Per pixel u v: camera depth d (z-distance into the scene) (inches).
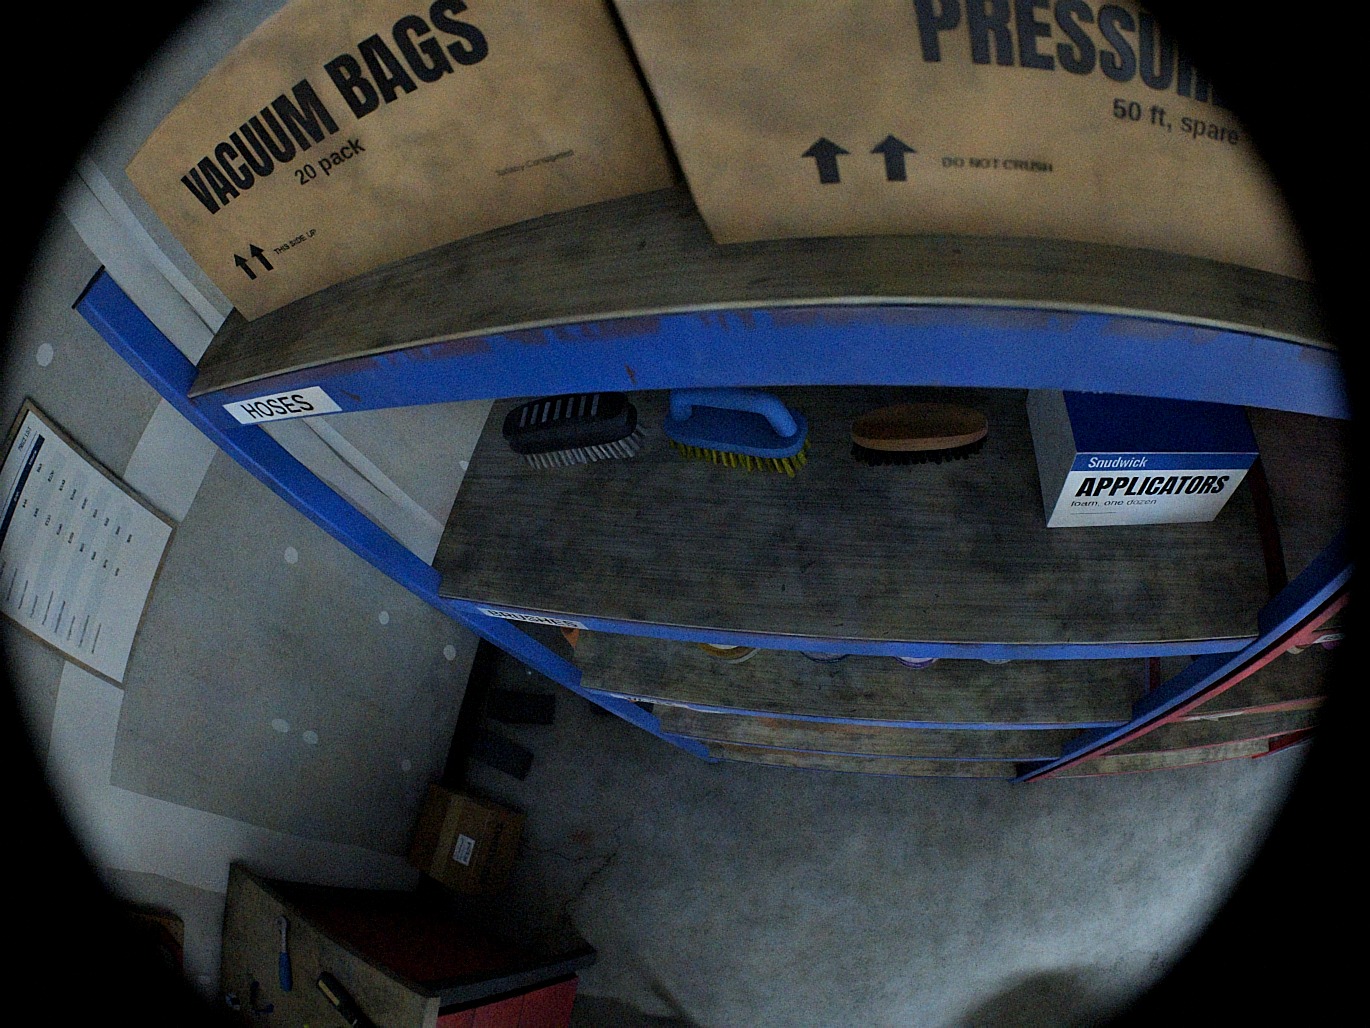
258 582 48.98
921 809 58.81
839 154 7.34
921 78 5.95
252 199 10.87
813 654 33.31
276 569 51.15
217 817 40.22
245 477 47.54
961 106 6.12
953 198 7.46
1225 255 6.13
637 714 46.98
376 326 11.42
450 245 12.15
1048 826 52.30
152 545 37.26
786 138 7.32
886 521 21.77
